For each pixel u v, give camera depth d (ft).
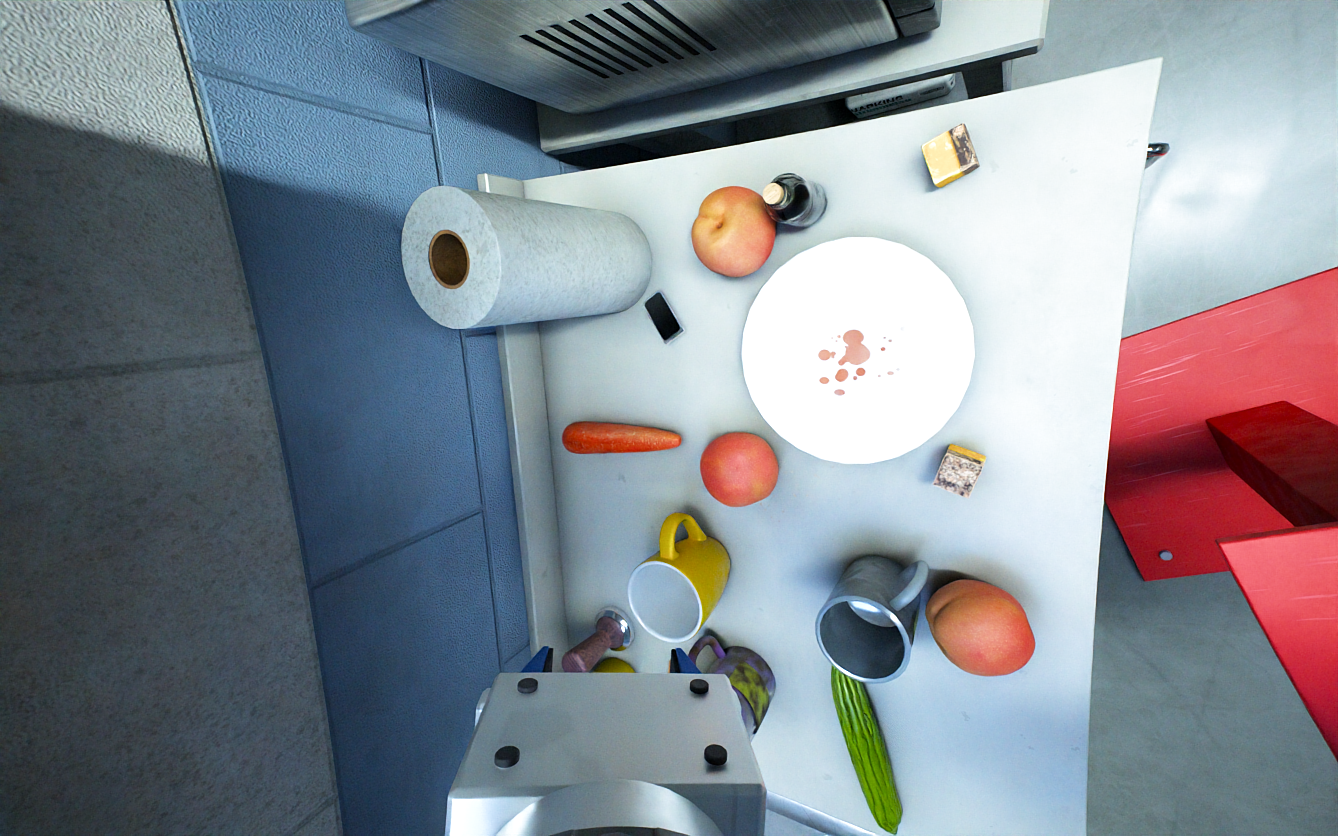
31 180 1.296
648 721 0.566
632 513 2.448
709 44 1.709
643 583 2.147
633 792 0.463
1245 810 4.308
